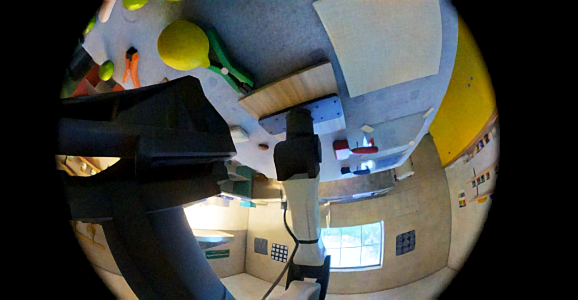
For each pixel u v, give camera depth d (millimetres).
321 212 2211
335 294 1150
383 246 1277
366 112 288
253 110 301
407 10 58
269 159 579
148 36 117
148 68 180
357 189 1566
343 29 131
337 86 226
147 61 164
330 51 177
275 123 323
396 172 1519
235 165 3016
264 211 2845
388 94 225
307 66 208
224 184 2653
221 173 60
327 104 256
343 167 628
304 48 179
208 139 54
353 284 1136
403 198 1464
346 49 158
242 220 2792
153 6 70
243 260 2352
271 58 200
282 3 117
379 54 148
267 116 310
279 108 291
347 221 1873
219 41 158
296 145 211
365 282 1045
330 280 1393
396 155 521
